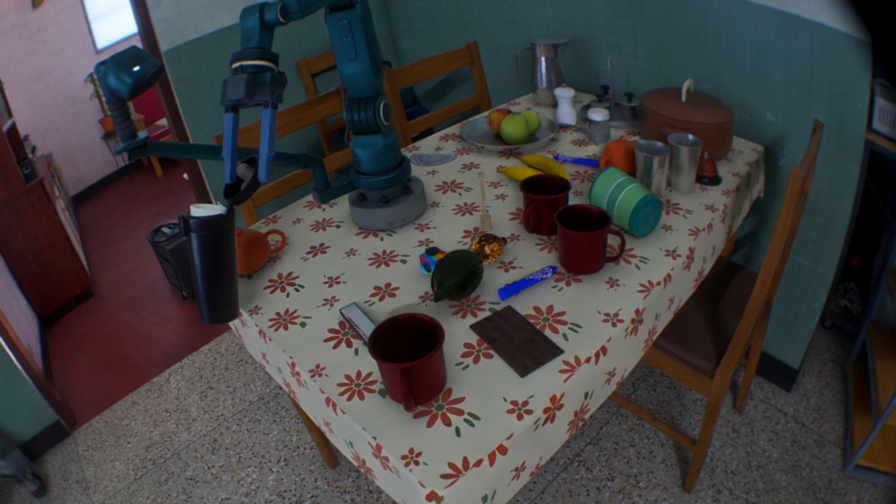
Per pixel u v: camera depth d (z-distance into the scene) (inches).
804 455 41.58
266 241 36.17
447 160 44.92
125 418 69.70
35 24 119.77
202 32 58.68
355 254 35.50
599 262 28.49
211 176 69.36
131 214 135.02
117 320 91.68
